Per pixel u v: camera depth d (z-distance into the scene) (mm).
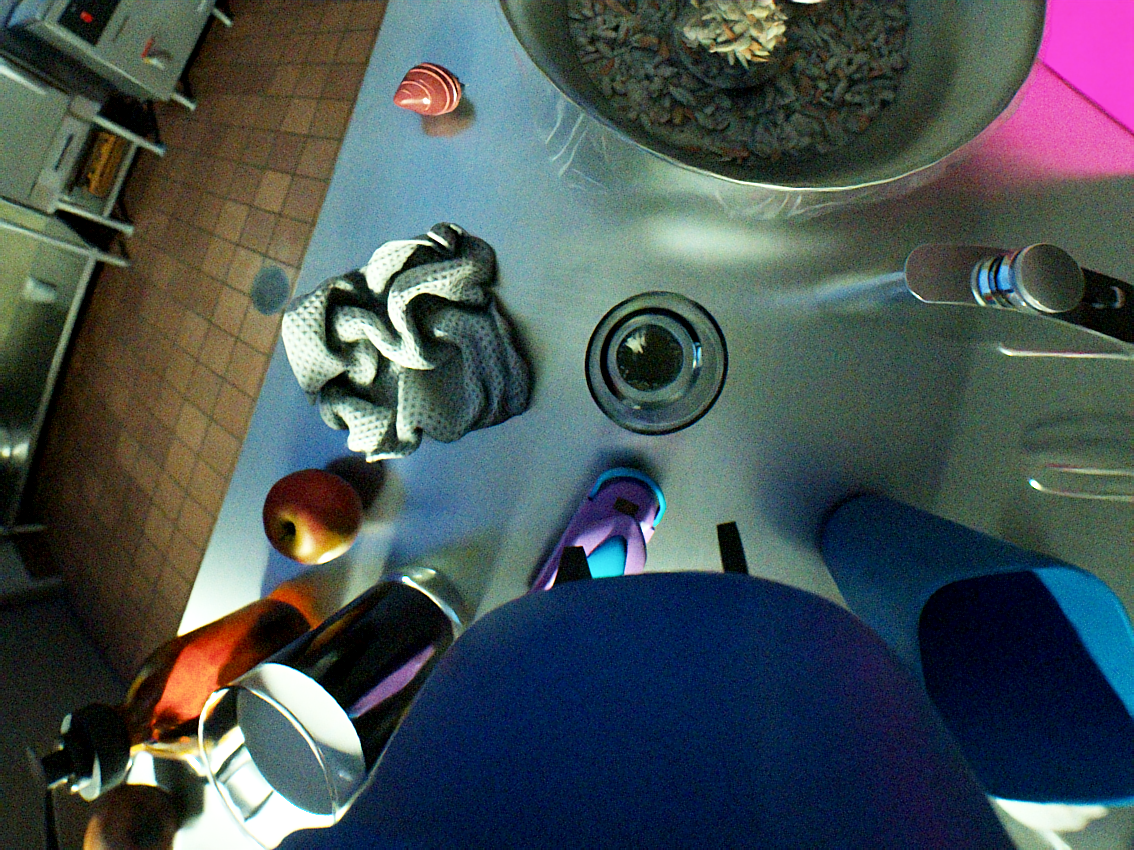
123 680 801
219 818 111
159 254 1790
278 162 1678
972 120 88
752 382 159
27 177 1525
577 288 238
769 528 116
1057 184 91
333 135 1600
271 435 285
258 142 1790
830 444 120
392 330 261
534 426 209
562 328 231
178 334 1520
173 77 2041
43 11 1529
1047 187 94
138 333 1630
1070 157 89
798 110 177
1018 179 106
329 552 185
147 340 1586
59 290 1714
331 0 1983
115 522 1200
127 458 1336
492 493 198
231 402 1265
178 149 2068
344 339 259
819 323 151
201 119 2079
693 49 204
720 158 198
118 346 1655
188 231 1761
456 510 202
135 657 846
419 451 232
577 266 244
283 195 1587
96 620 980
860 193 164
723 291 190
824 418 128
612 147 267
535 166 290
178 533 1078
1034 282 53
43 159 1583
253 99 1938
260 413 299
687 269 208
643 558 113
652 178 243
